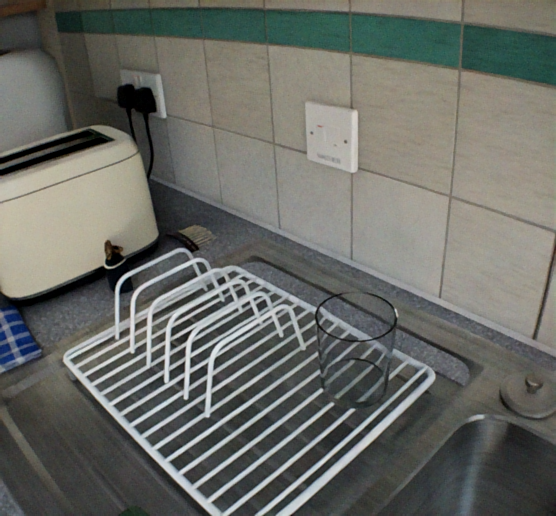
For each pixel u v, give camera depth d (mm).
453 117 583
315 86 713
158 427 522
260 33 744
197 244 882
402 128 640
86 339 679
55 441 540
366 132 683
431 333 651
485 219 607
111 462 516
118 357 618
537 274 584
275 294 755
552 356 600
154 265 833
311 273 783
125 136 788
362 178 722
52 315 732
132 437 544
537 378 533
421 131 622
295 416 560
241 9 752
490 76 530
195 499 452
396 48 598
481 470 566
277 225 899
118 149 759
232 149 904
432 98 592
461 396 558
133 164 783
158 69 970
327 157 740
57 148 765
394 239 725
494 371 586
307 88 725
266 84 780
